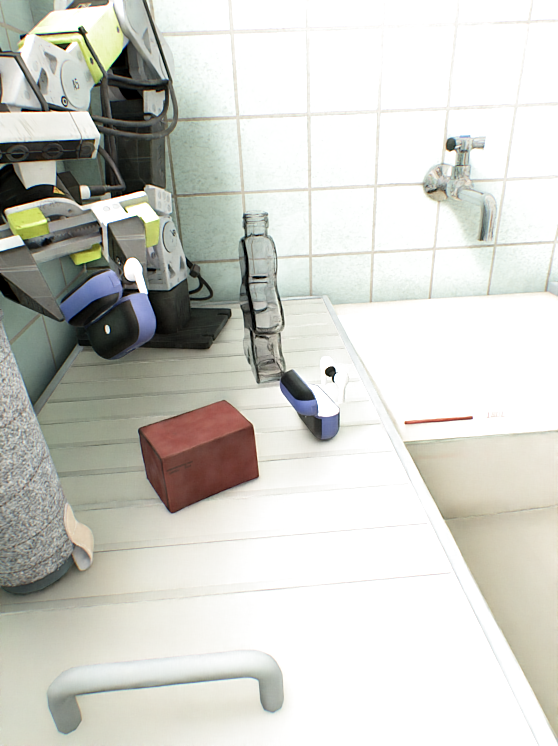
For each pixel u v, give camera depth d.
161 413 0.509
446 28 0.680
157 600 0.311
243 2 0.651
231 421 0.394
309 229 0.785
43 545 0.301
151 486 0.409
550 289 0.838
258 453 0.444
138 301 0.345
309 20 0.665
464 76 0.707
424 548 0.340
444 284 0.841
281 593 0.312
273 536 0.354
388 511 0.373
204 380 0.572
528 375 0.855
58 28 0.475
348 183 0.759
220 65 0.679
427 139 0.740
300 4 0.656
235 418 0.398
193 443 0.370
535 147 0.756
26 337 0.562
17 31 0.593
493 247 0.819
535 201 0.792
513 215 0.799
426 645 0.278
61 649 0.284
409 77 0.703
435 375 0.842
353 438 0.459
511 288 0.853
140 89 0.536
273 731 0.242
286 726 0.244
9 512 0.280
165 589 0.318
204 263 0.796
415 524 0.359
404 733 0.239
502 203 0.789
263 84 0.693
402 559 0.332
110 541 0.357
